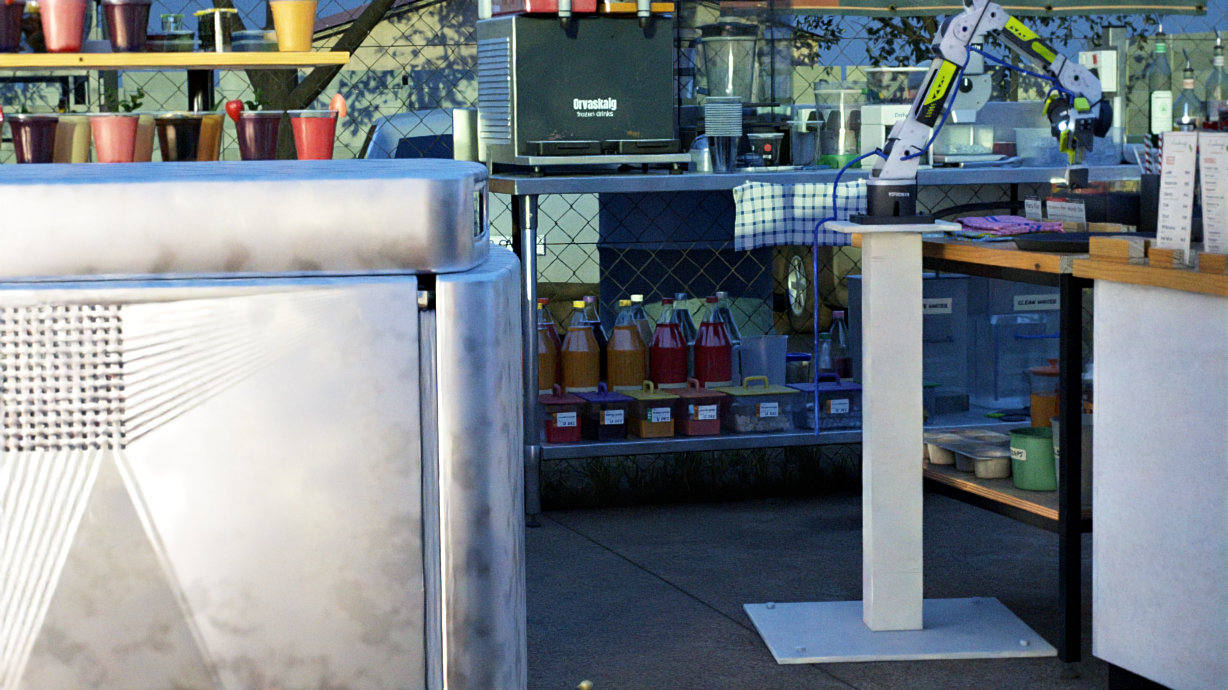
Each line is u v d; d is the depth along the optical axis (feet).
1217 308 13.207
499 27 21.373
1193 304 13.439
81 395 7.527
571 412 20.955
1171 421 13.710
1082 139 15.967
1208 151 13.182
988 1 16.165
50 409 7.522
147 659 7.616
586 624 16.899
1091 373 17.276
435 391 7.682
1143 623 14.096
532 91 21.049
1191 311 13.462
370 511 7.642
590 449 20.883
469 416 7.659
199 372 7.555
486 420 7.696
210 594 7.617
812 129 23.103
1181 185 13.593
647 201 26.939
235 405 7.574
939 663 15.584
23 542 7.550
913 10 23.716
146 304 7.522
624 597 17.812
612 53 21.219
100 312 7.511
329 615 7.658
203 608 7.619
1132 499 14.160
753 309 27.246
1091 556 19.176
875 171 16.256
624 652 16.016
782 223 20.926
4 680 7.581
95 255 7.541
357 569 7.653
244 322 7.555
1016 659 15.667
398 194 7.612
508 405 7.864
